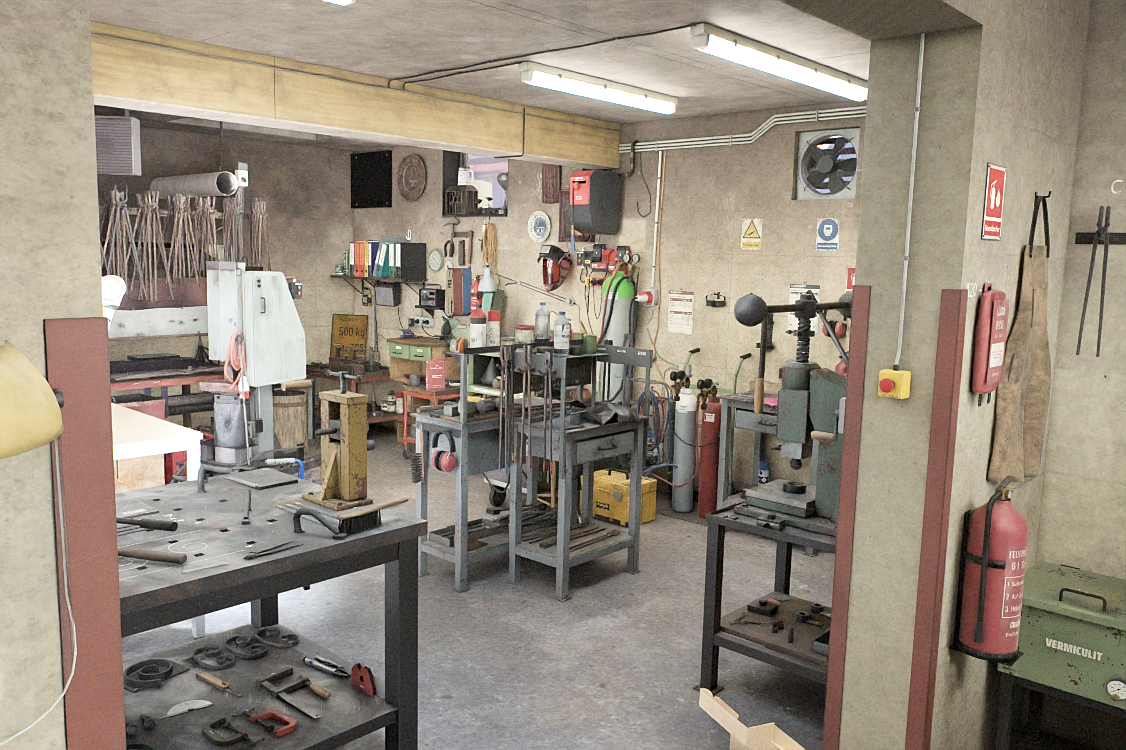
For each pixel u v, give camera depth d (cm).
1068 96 297.1
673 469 607.2
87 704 85.6
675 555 520.3
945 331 247.2
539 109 592.9
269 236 821.7
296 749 271.5
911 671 261.7
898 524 261.0
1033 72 268.5
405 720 300.5
